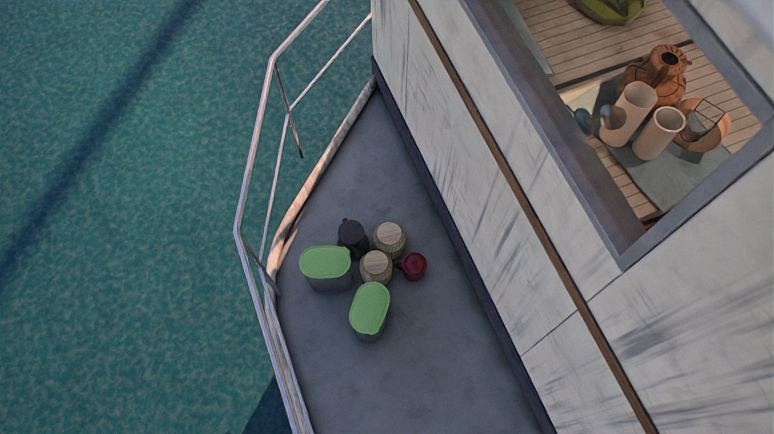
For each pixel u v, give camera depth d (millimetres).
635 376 1307
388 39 2398
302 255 2251
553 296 1620
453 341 2348
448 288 2445
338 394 2263
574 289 1439
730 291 895
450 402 2245
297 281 2466
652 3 2405
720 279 908
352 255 2497
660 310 1109
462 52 1638
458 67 1712
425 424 2212
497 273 2066
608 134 2059
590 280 1357
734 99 2193
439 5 1683
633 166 2064
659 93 1984
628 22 2331
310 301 2427
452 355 2323
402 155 2730
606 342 1380
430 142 2327
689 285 992
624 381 1345
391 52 2426
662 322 1117
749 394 939
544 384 1990
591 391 1595
